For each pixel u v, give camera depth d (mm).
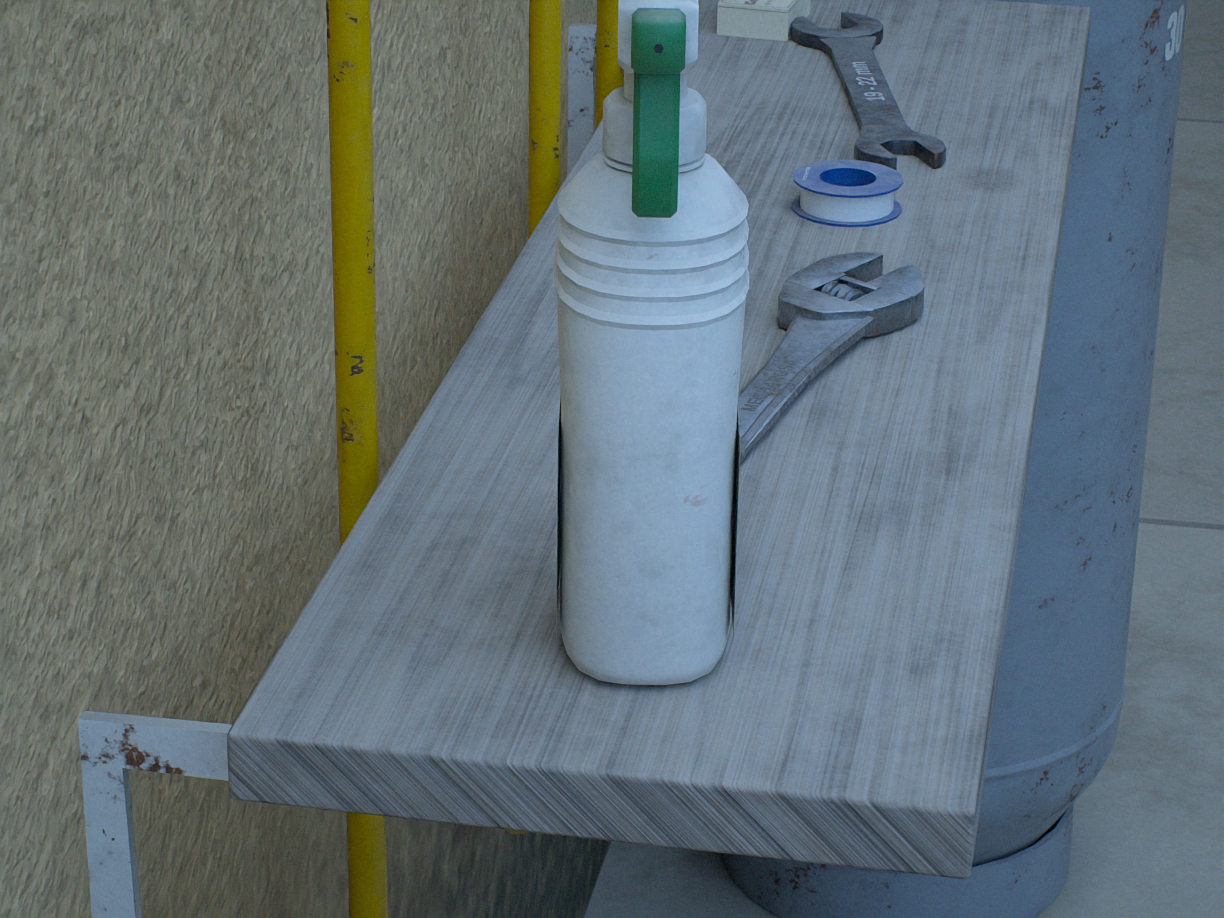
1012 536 1104
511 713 978
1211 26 4180
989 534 1104
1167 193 1940
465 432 1182
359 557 1080
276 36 1173
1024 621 1965
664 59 892
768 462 1160
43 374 950
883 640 1027
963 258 1366
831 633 1032
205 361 1119
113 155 997
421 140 1429
